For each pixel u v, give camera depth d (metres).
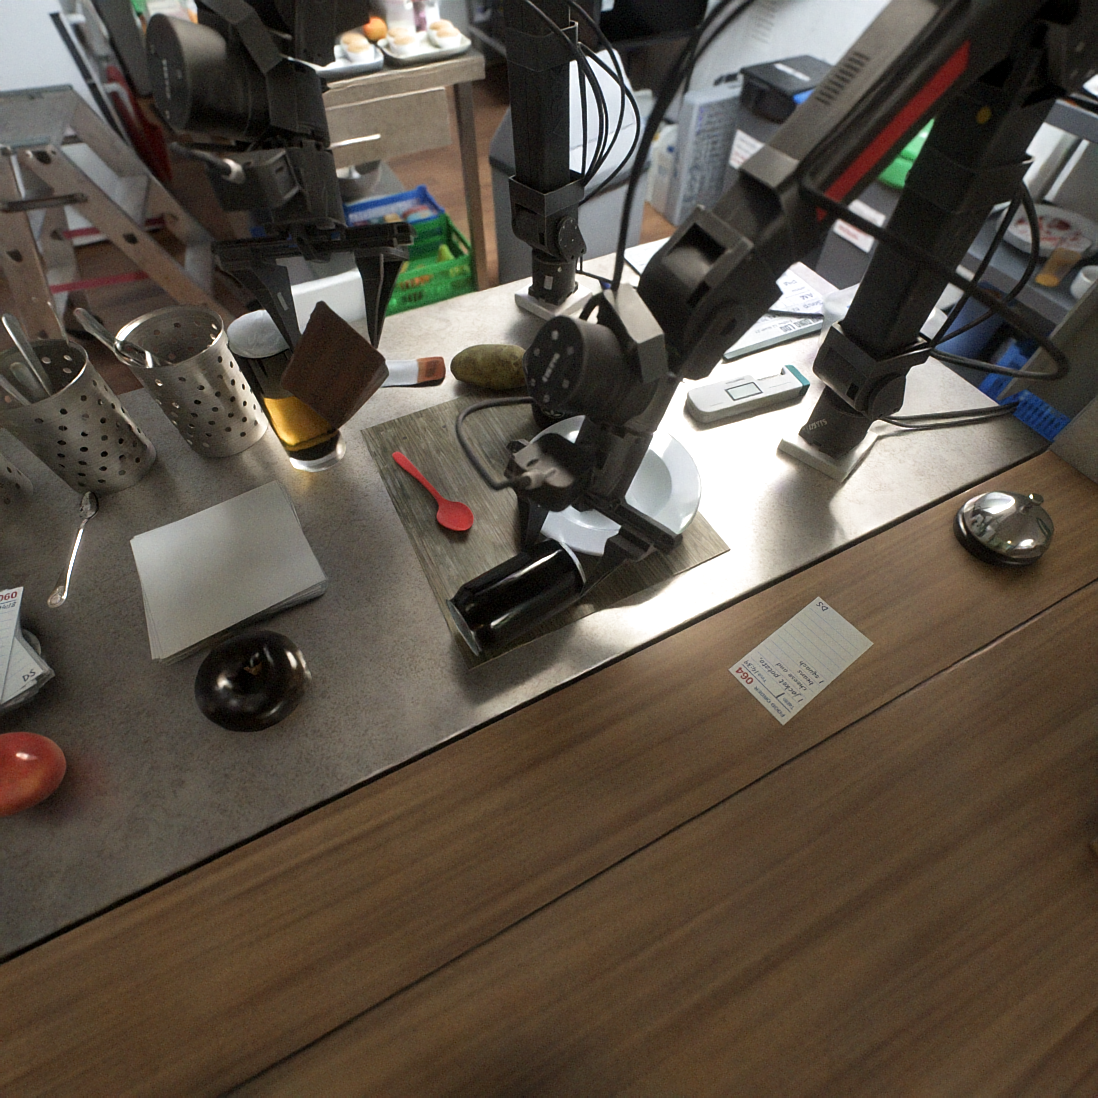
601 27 2.472
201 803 0.455
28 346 0.573
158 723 0.491
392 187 2.420
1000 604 0.550
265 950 0.401
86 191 1.571
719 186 2.893
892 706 0.495
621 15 2.472
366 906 0.415
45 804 0.455
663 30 2.592
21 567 0.582
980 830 0.440
